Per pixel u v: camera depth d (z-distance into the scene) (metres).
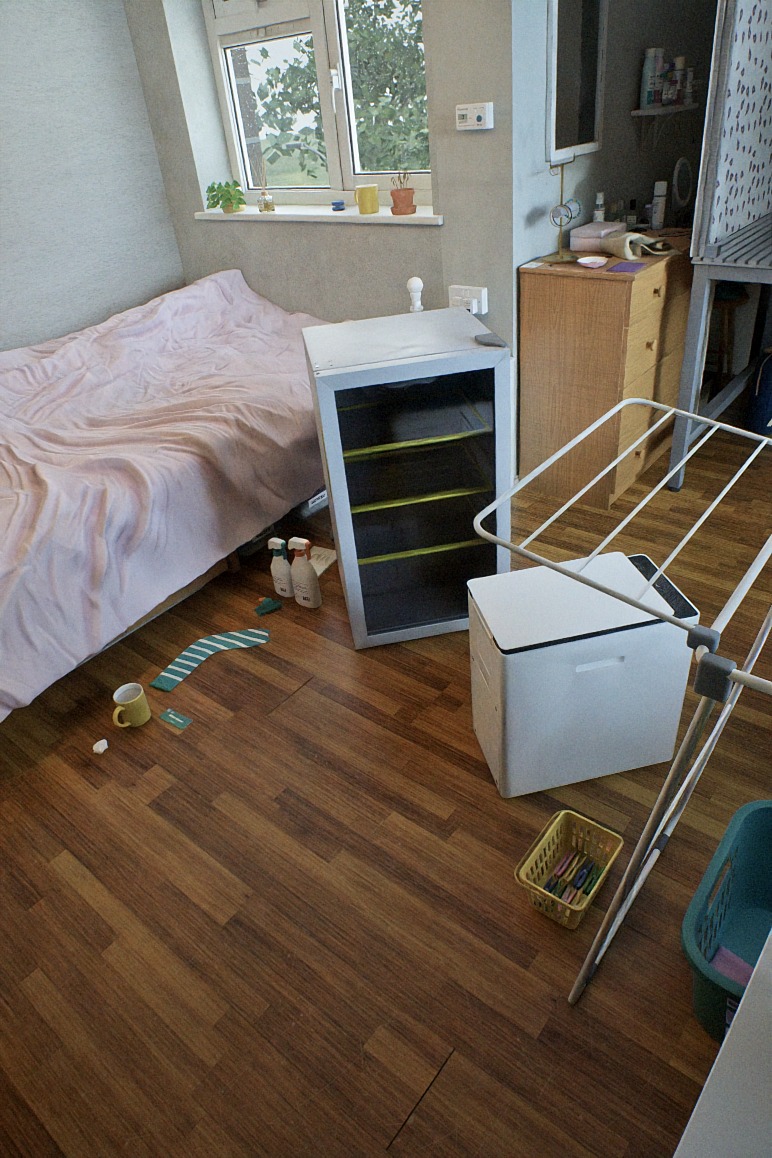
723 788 1.668
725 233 2.556
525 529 2.694
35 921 1.541
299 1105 1.211
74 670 2.243
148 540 2.157
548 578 1.621
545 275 2.448
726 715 1.367
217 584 2.573
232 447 2.368
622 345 2.401
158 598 2.223
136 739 1.972
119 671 2.220
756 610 2.187
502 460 1.922
